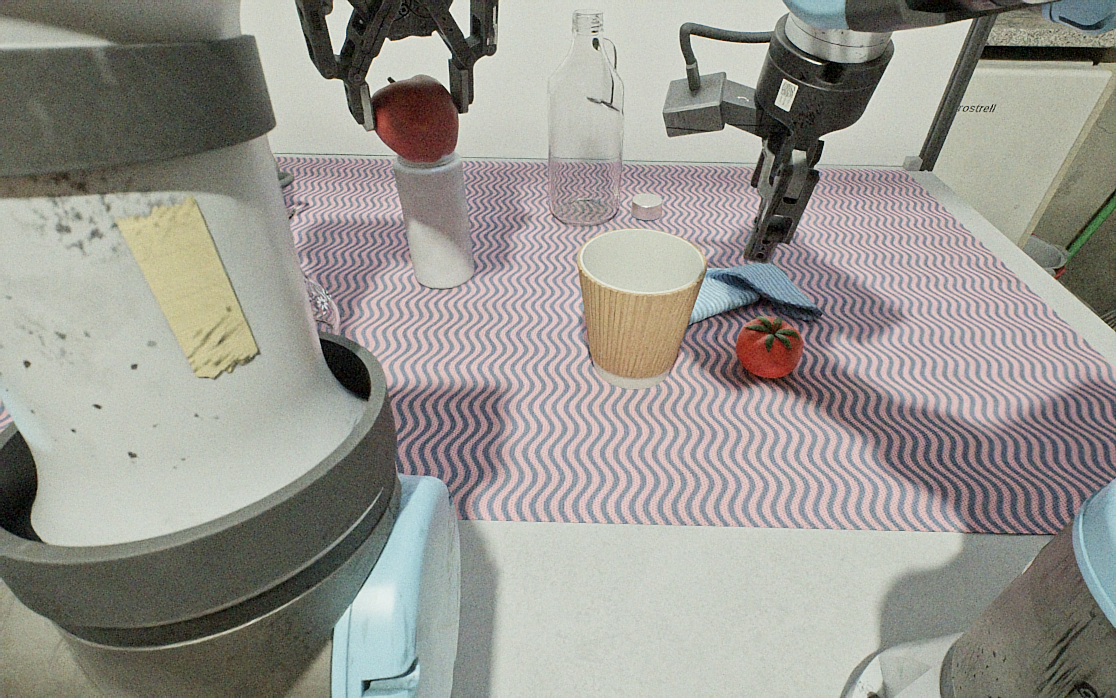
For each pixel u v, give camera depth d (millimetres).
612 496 411
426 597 172
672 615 346
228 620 131
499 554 376
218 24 106
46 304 100
